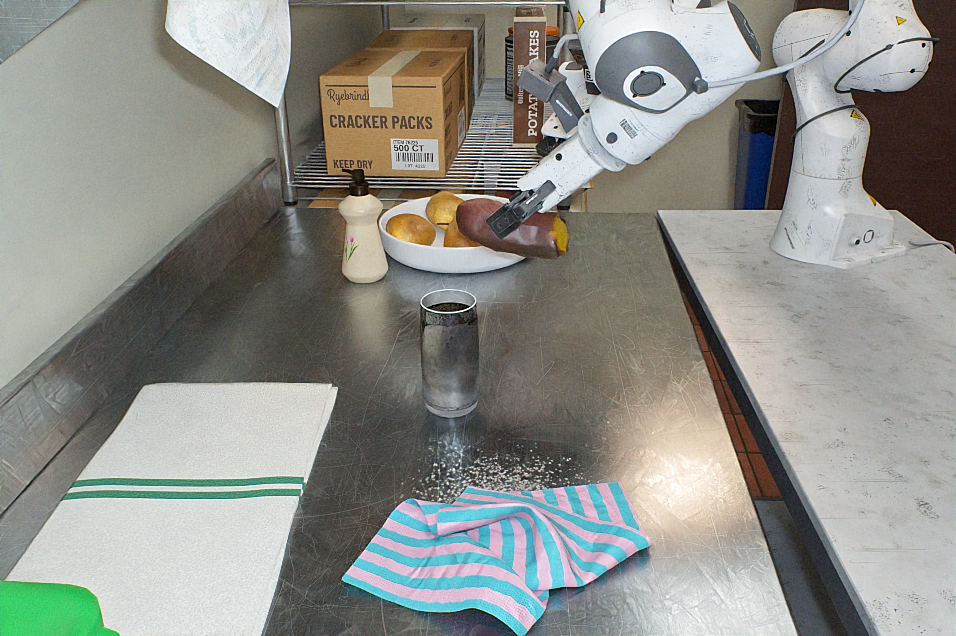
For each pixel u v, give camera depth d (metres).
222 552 0.749
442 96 1.642
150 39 1.175
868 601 0.702
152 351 1.109
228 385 1.011
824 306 1.224
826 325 1.168
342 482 0.850
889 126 2.647
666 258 1.388
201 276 1.269
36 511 0.813
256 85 0.678
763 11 3.170
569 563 0.722
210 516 0.795
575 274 1.331
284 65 0.704
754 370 1.056
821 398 0.994
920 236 1.482
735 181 3.339
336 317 1.197
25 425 0.842
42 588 0.464
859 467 0.871
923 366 1.061
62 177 0.968
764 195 3.166
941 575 0.729
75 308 1.002
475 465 0.874
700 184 3.481
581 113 0.940
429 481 0.850
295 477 0.844
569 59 1.551
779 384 1.025
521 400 0.989
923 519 0.796
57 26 0.951
